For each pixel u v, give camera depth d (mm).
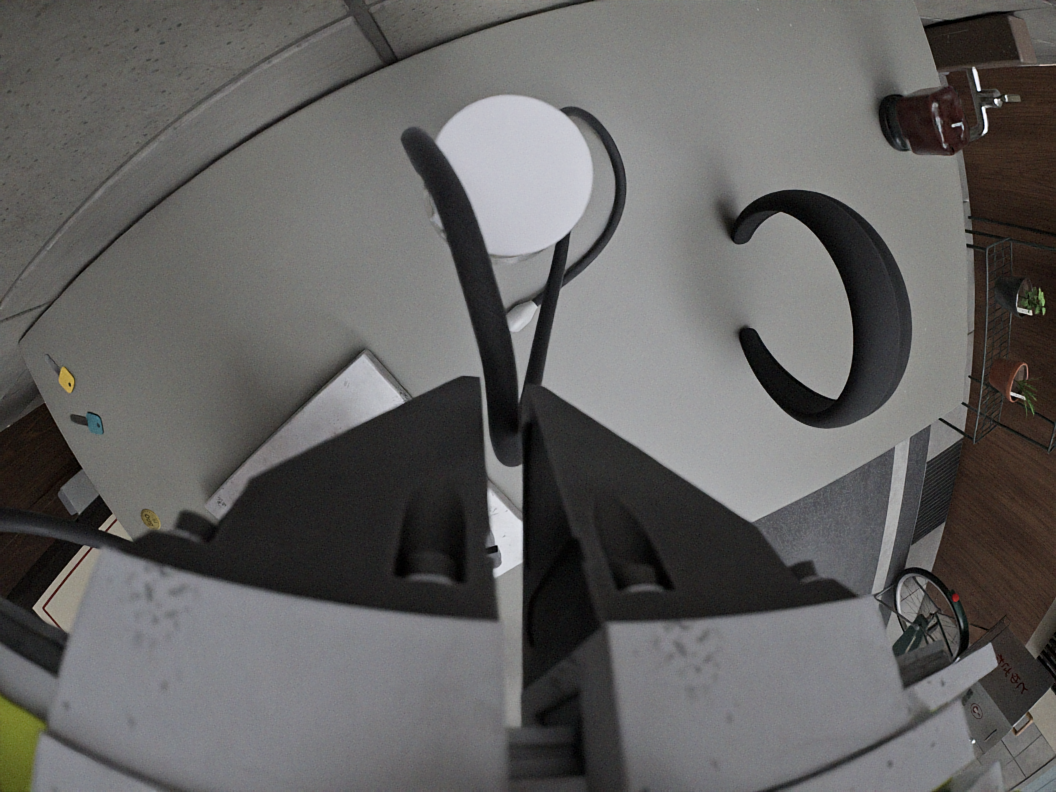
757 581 52
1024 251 986
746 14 243
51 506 690
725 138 284
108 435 329
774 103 273
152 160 202
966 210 1196
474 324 83
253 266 292
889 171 296
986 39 263
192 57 133
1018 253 1021
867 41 246
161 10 90
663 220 307
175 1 91
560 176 102
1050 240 836
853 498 1677
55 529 83
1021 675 942
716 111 276
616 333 338
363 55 227
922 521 1858
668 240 313
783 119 279
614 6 242
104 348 298
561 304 326
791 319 345
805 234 316
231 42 141
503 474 376
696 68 262
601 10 243
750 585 51
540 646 62
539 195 104
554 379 348
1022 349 1142
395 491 57
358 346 324
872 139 284
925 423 408
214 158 263
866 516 1739
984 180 1053
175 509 366
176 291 290
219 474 355
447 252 304
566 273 311
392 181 282
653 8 243
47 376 297
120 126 144
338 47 201
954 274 338
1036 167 771
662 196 300
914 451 1626
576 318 331
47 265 214
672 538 59
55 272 236
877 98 268
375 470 60
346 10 166
